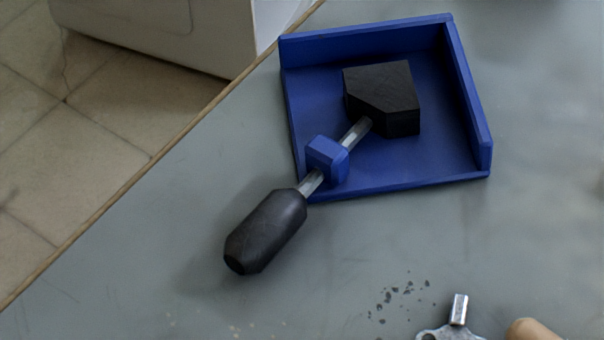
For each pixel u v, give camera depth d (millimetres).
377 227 667
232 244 631
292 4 1883
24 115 1803
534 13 788
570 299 629
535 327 593
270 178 694
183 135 724
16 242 1632
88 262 653
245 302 633
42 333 619
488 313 624
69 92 1836
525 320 597
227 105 736
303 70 747
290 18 1862
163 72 1863
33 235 1640
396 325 620
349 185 681
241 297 635
